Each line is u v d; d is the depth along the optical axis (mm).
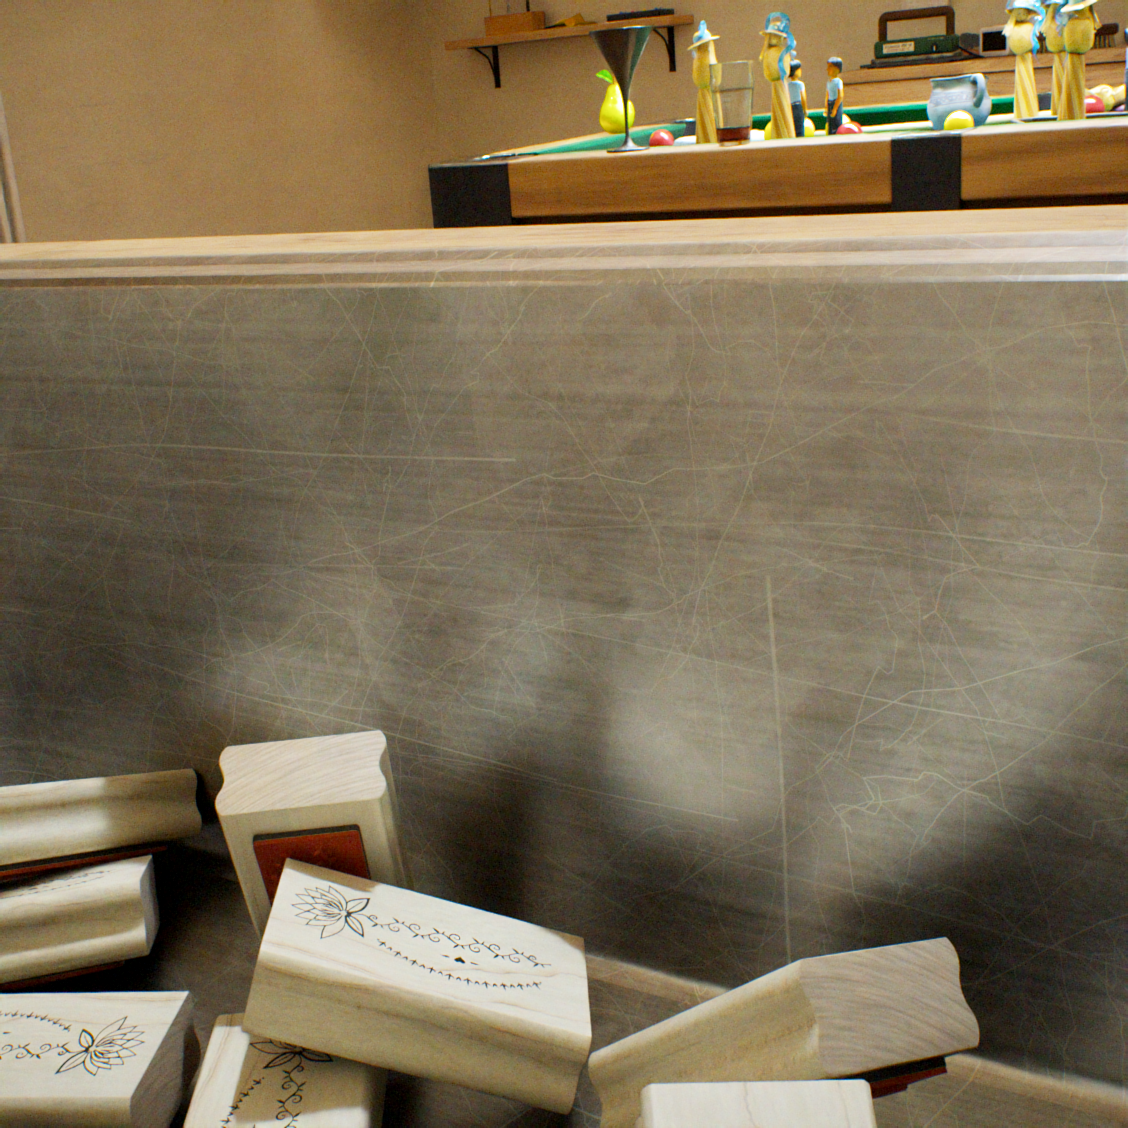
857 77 4190
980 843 331
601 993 384
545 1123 338
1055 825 321
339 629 419
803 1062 258
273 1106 315
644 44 2402
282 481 418
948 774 332
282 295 403
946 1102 332
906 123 2918
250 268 425
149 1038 342
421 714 410
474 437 380
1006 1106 329
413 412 388
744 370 336
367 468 401
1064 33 2319
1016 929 331
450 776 409
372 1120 327
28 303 458
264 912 370
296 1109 314
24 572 487
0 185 3621
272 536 425
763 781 357
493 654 392
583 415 361
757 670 351
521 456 373
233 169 4535
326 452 407
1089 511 303
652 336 347
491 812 404
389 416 393
